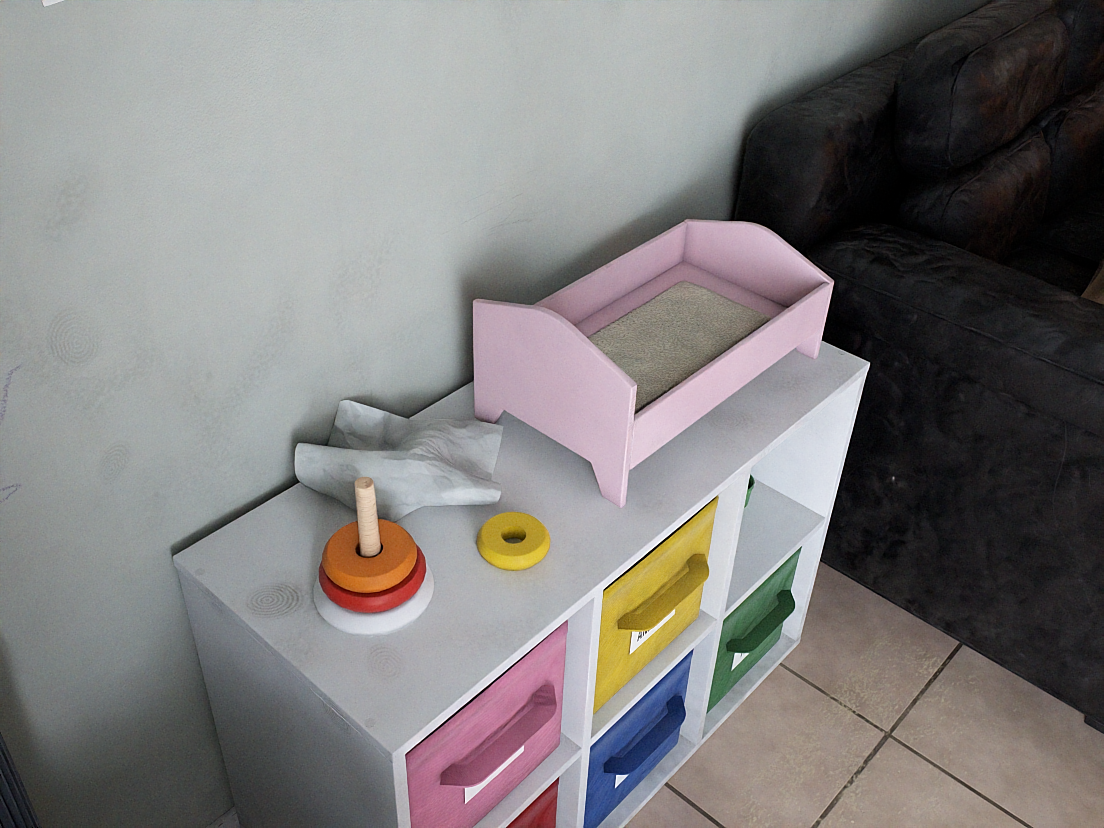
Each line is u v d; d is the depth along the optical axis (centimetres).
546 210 141.2
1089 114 196.5
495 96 124.9
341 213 115.1
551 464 129.0
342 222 115.7
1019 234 185.2
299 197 110.0
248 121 101.7
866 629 185.4
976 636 171.9
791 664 178.9
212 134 99.4
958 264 157.0
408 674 104.1
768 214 165.0
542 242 143.6
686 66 150.8
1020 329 145.6
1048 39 170.0
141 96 92.7
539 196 138.9
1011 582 162.5
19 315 93.1
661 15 141.6
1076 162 196.9
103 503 108.3
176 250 101.9
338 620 107.5
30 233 90.7
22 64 84.4
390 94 113.1
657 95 148.6
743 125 169.2
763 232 144.3
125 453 107.6
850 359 148.2
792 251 142.6
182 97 95.6
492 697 111.2
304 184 109.7
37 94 86.2
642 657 137.7
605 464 121.6
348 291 120.8
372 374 129.7
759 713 171.1
